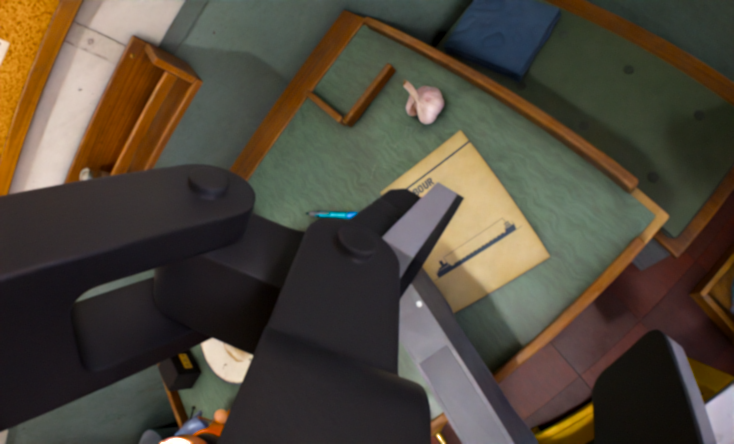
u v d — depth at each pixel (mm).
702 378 385
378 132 571
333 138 630
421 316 361
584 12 605
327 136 640
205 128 715
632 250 304
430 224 56
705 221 435
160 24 530
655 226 308
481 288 428
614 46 541
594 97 566
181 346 50
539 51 645
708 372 383
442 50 801
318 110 665
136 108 599
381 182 553
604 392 63
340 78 642
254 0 576
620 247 330
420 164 510
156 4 504
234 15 580
